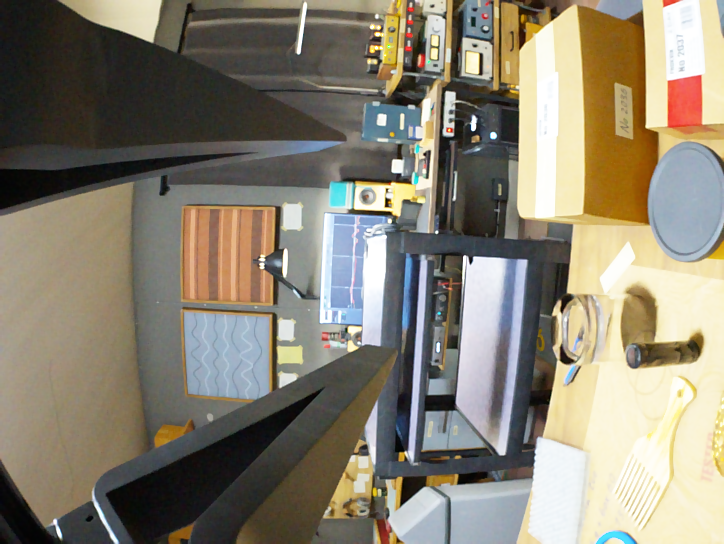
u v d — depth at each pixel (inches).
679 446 13.97
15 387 48.07
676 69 11.85
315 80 95.83
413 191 94.70
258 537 2.49
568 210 16.96
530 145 20.43
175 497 3.22
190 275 98.64
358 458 112.50
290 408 3.66
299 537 2.81
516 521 76.36
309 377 4.02
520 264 48.19
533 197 20.20
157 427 104.78
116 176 2.76
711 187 9.98
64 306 65.28
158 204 97.18
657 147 16.22
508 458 47.41
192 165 3.15
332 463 3.21
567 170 16.98
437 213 86.38
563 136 17.19
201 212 97.04
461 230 108.78
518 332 47.88
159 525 3.16
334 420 3.29
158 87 2.08
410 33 78.76
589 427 20.76
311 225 103.51
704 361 13.35
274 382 107.63
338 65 97.35
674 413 14.33
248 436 3.50
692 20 10.45
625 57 15.59
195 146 2.46
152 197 96.68
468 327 65.12
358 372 3.88
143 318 100.44
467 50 80.92
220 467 3.41
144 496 3.07
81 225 70.56
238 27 90.63
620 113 15.78
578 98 15.76
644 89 15.87
